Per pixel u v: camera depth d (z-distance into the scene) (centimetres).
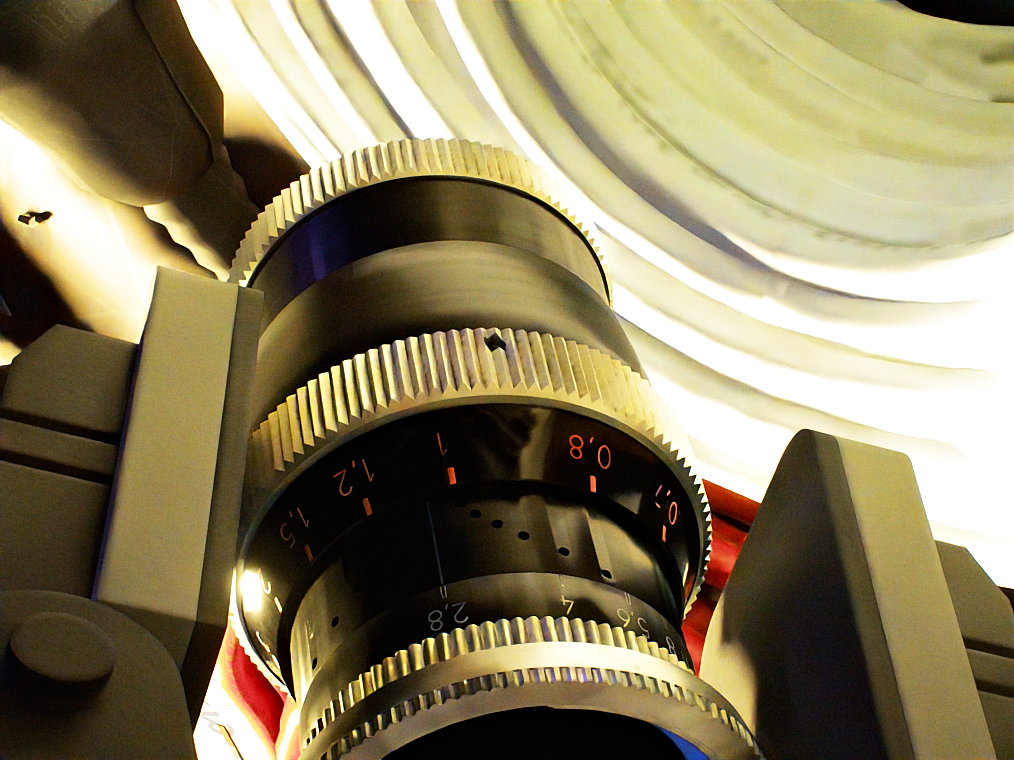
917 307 26.2
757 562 16.9
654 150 27.1
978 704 14.3
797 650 15.6
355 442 15.7
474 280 16.7
